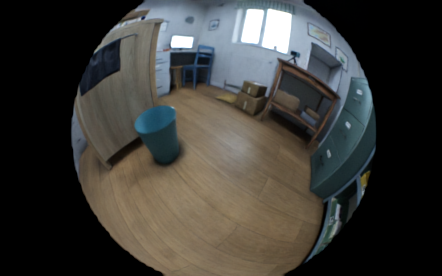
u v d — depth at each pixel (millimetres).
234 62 1353
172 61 1401
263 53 1043
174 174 491
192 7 550
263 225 315
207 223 318
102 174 208
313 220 230
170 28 790
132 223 140
